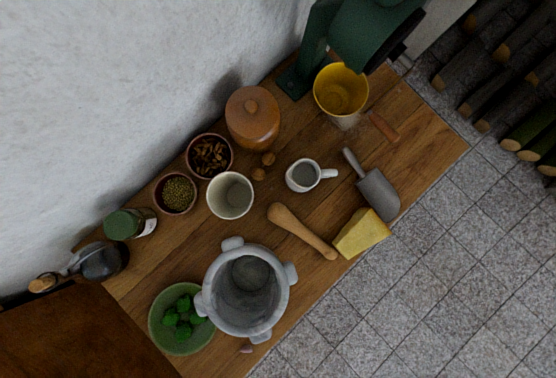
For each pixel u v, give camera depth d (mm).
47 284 364
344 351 1287
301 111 559
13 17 179
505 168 1394
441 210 1364
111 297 653
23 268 450
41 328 482
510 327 1326
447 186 1376
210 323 503
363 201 547
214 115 525
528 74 1379
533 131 1323
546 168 1358
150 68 292
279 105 558
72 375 465
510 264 1352
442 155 561
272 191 542
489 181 1385
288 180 487
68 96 247
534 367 1314
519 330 1326
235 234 532
